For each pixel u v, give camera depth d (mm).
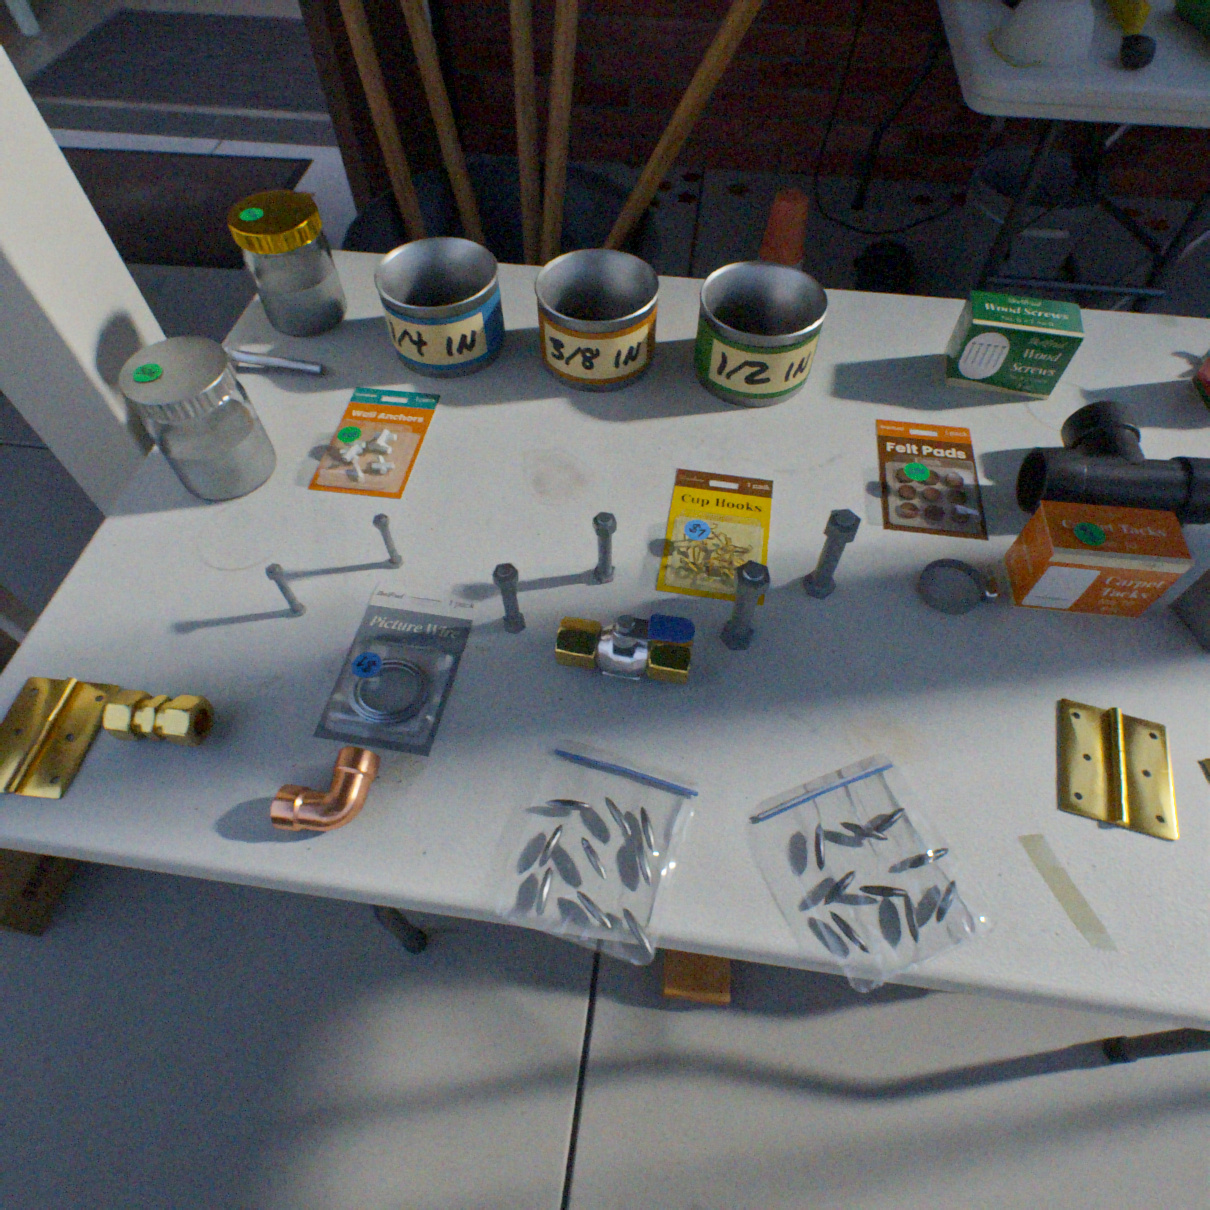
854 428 625
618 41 2092
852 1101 984
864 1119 973
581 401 645
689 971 1036
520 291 734
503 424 629
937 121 2140
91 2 3116
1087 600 506
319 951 1087
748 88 2142
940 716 478
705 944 407
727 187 2263
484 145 2370
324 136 2450
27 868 1034
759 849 432
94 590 536
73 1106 984
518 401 645
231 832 439
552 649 507
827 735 471
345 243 997
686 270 2031
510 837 436
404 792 452
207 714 471
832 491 586
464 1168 946
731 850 432
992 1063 1007
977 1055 1012
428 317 611
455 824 441
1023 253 1693
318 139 2439
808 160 2272
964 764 460
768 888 420
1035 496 578
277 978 1068
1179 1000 388
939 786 453
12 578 1463
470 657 504
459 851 432
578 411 638
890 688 490
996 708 481
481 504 580
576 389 652
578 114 2256
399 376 664
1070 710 478
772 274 641
